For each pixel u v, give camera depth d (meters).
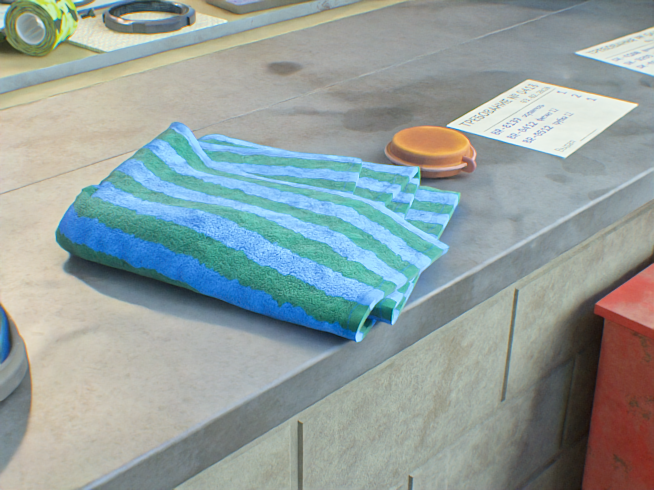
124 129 0.795
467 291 0.601
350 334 0.517
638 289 1.445
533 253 0.645
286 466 1.062
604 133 0.795
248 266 0.550
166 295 0.569
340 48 0.992
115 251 0.579
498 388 1.360
